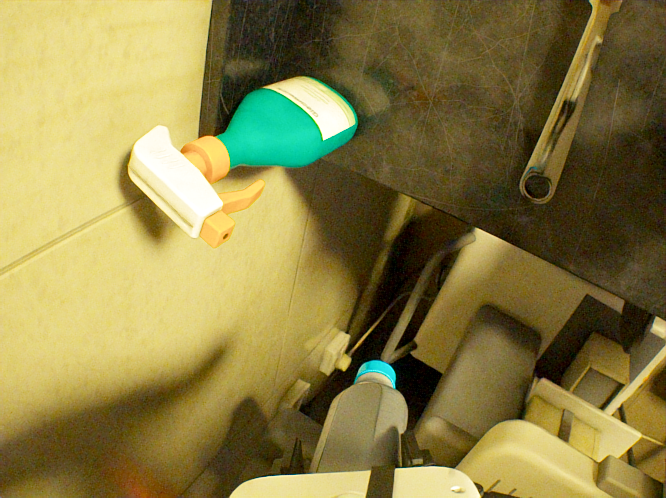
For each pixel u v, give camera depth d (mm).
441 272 1341
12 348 332
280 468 232
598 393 866
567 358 976
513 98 390
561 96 356
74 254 359
